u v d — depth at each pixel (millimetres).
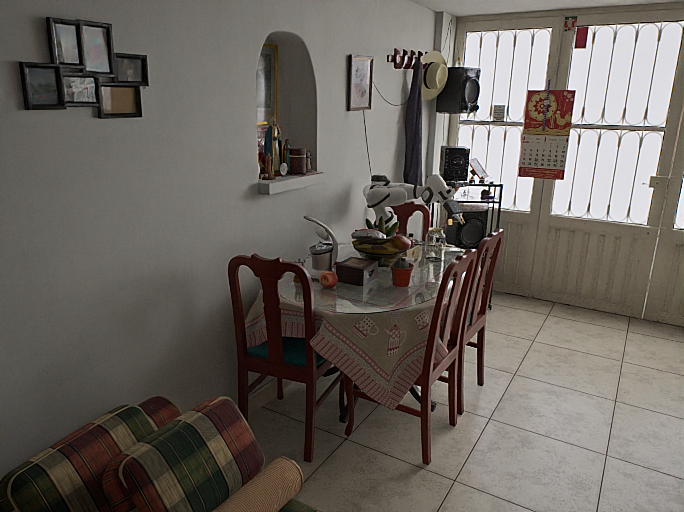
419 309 2323
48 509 1339
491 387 3145
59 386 1842
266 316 2361
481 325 3007
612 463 2495
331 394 3042
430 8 3998
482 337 3078
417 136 3866
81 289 1856
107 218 1900
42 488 1352
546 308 4379
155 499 1372
